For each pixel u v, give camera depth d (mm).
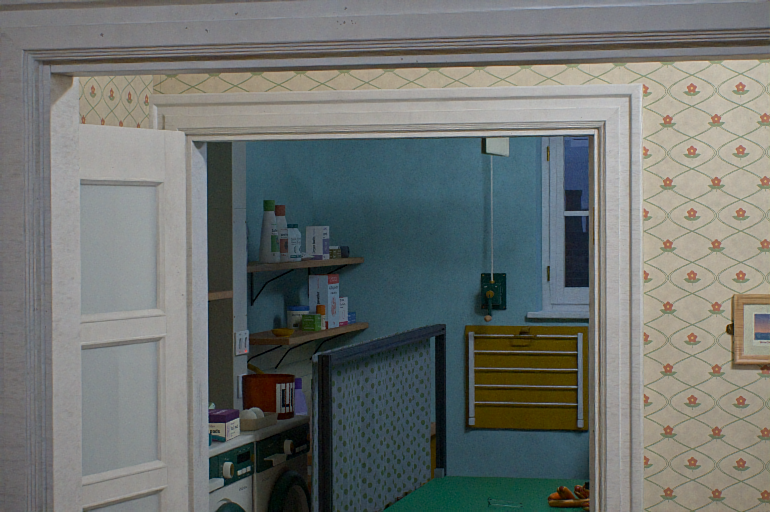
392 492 7238
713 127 4274
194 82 4578
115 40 2445
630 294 4308
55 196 2510
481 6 2331
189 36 2420
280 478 6403
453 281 8807
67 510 2548
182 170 4257
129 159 4058
